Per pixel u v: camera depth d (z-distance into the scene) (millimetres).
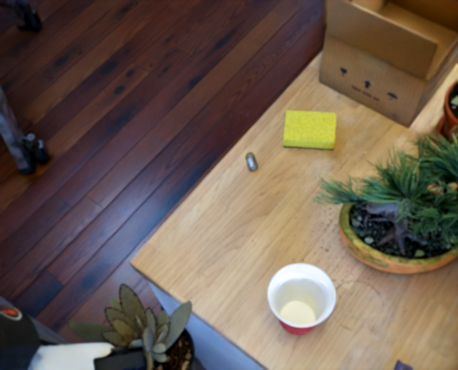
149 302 1569
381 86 859
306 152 889
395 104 871
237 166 884
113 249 1651
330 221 830
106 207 1719
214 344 914
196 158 1783
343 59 866
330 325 758
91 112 1893
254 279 795
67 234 1683
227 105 1874
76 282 1609
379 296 773
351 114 918
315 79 956
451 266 787
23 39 2069
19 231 1697
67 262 1640
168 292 795
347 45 835
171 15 2084
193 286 795
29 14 2023
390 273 787
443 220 586
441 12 969
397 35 744
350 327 755
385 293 774
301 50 1968
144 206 1713
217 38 2017
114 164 1790
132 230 1677
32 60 2018
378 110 909
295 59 1951
